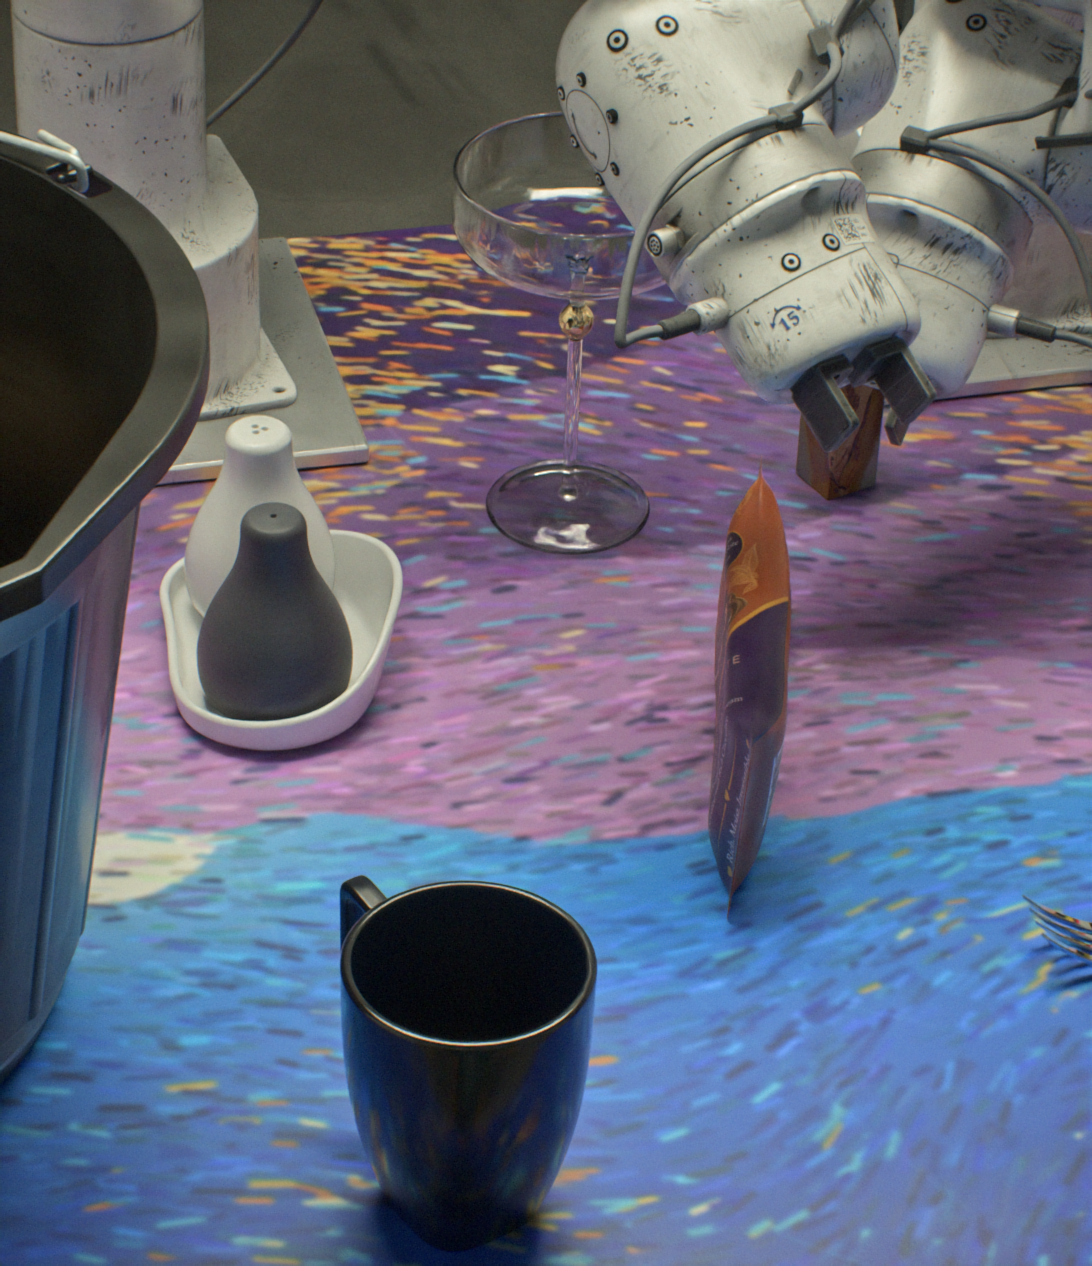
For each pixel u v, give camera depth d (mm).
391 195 3267
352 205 3250
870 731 1452
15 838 1178
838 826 1403
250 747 1423
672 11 1289
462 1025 1234
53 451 1285
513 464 1599
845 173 1286
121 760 1420
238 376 1614
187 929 1341
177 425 1125
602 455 1608
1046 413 1649
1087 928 1351
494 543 1550
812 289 1271
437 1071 1146
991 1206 1240
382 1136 1181
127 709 1447
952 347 1424
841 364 1279
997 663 1492
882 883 1376
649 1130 1264
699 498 1583
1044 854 1394
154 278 1195
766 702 1345
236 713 1422
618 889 1368
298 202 3251
